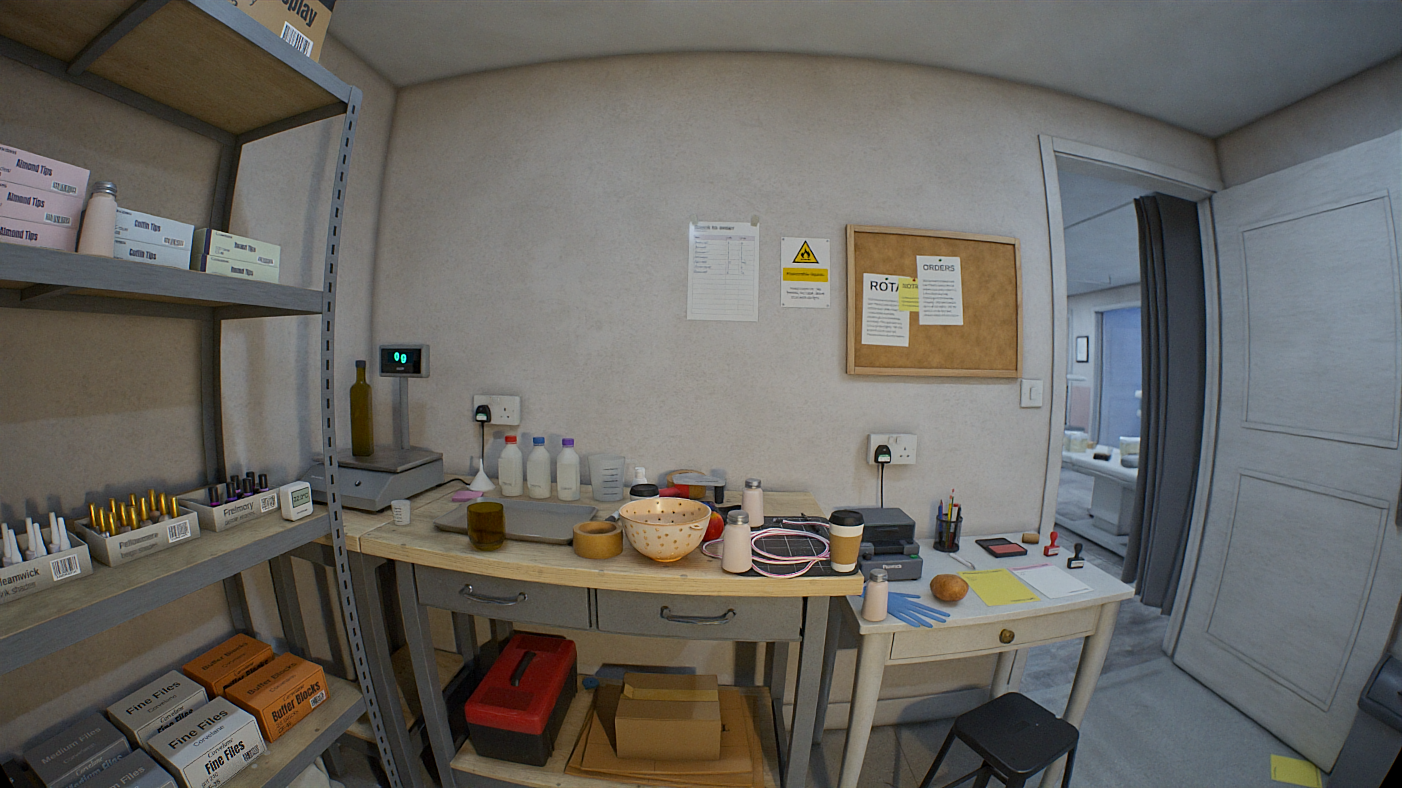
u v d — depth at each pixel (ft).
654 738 3.463
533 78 4.919
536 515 3.825
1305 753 1.925
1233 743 2.723
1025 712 2.923
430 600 3.124
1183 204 5.312
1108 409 17.140
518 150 4.947
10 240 0.782
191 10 1.383
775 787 3.221
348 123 2.666
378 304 5.089
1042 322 4.656
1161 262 5.763
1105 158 4.498
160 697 1.659
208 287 1.771
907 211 4.723
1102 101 4.477
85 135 1.512
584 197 4.915
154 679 1.938
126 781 0.982
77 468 1.667
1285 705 2.475
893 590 3.606
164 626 2.167
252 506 2.337
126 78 1.609
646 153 4.866
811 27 4.244
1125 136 4.499
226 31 1.656
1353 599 2.029
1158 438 5.966
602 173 4.898
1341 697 1.774
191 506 2.015
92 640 1.523
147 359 2.290
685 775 3.323
